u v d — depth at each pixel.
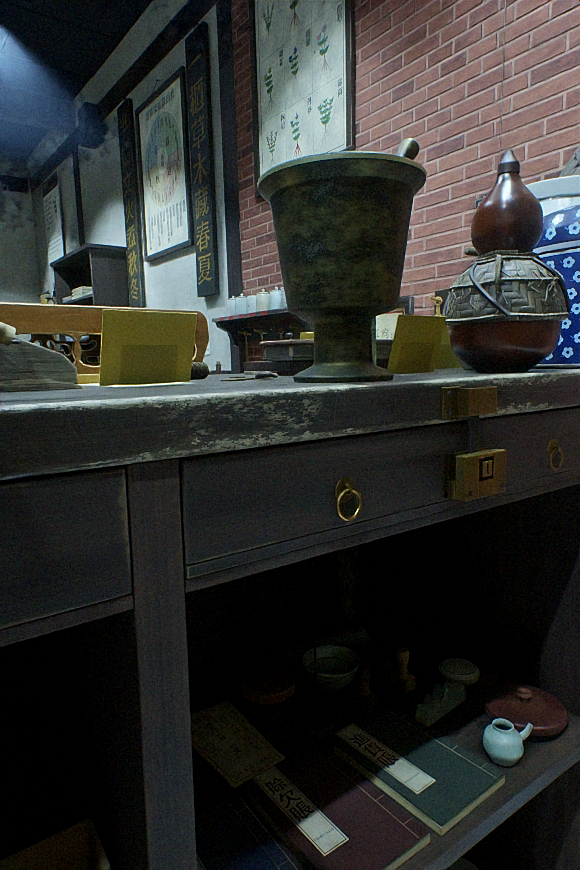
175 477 0.423
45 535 0.371
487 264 0.711
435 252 1.937
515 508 0.950
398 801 0.731
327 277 0.545
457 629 1.072
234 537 0.455
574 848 0.931
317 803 0.713
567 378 0.719
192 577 0.437
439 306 1.901
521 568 0.952
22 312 0.693
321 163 0.511
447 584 1.080
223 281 3.054
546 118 1.603
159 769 0.437
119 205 4.085
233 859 0.639
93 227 4.551
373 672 1.029
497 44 1.700
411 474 0.572
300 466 0.488
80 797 0.589
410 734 0.836
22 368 0.541
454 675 0.976
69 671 0.582
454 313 0.731
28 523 0.364
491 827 0.715
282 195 0.552
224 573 0.455
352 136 2.167
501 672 1.004
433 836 0.683
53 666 0.638
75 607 0.386
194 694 0.976
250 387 0.511
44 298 5.789
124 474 0.398
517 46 1.650
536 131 1.626
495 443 0.650
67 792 0.634
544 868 0.978
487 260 0.712
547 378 0.693
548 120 1.597
